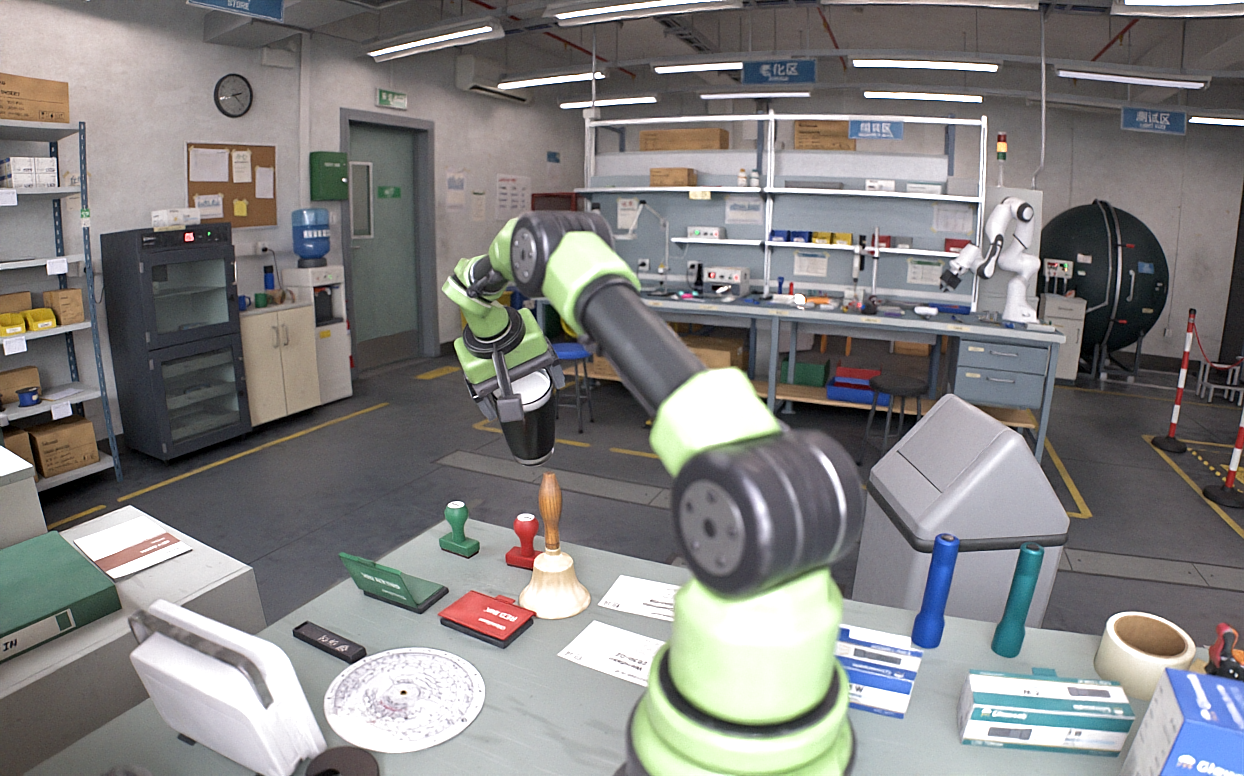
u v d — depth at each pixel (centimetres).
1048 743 46.3
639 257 458.5
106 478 293.4
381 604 71.7
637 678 60.6
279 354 383.3
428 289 586.8
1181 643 52.1
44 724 60.2
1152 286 491.2
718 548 31.2
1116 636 54.2
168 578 85.8
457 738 51.8
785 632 30.6
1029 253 362.6
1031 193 353.9
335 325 440.5
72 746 43.2
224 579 87.6
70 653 65.0
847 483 31.7
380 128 515.0
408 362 580.0
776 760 30.8
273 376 380.8
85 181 253.9
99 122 288.5
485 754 50.1
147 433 313.0
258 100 387.5
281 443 360.5
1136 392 501.1
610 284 42.7
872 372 430.2
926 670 59.9
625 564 82.8
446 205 589.4
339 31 435.5
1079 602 199.4
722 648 31.2
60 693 62.1
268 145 401.3
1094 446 362.5
